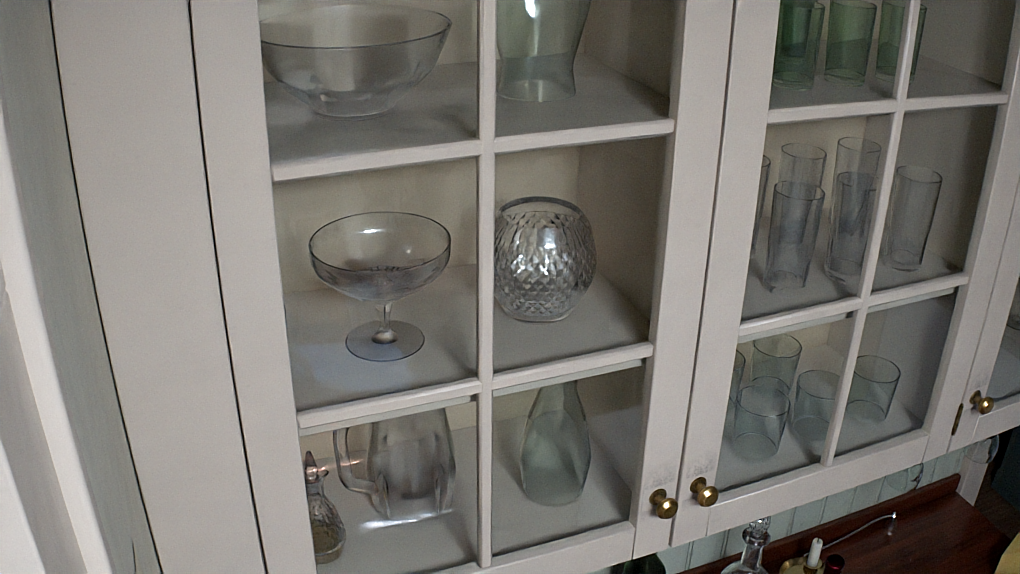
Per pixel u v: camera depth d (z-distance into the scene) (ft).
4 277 0.993
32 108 1.753
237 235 2.650
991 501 11.003
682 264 3.316
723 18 2.942
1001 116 3.693
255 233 2.669
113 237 2.515
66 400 1.123
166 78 2.387
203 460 2.934
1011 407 4.638
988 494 11.128
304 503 3.150
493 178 2.899
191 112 2.454
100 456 2.059
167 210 2.544
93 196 2.443
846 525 6.266
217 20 2.368
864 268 3.741
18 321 1.028
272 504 3.102
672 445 3.703
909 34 3.278
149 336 2.683
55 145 2.084
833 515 6.246
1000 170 3.784
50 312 1.664
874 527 6.370
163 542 3.010
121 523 2.212
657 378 3.510
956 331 4.154
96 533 1.193
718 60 3.004
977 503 10.982
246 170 2.578
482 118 2.797
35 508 0.943
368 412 3.100
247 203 2.621
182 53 2.375
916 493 6.474
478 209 2.941
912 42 3.299
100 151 2.399
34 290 1.026
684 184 3.168
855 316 3.840
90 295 2.450
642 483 3.734
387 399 3.116
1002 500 11.009
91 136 2.373
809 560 5.793
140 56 2.335
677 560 5.780
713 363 3.590
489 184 2.901
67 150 2.340
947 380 4.272
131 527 2.432
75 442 1.136
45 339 1.055
